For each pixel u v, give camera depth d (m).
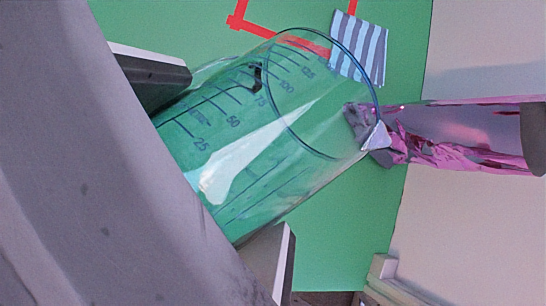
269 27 0.468
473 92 0.484
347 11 0.527
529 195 0.354
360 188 0.540
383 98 0.559
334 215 0.518
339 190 0.522
